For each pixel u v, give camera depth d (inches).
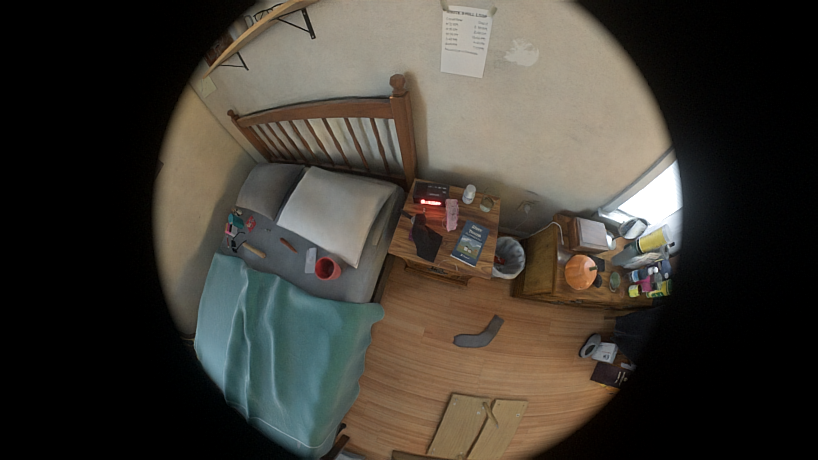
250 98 27.90
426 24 13.57
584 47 8.94
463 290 46.73
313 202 32.37
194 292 35.59
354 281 30.01
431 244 28.84
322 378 21.56
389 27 14.54
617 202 23.42
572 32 8.35
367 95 24.94
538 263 37.02
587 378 27.66
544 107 17.85
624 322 25.36
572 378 29.35
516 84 16.92
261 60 18.73
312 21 13.56
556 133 20.21
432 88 21.45
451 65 17.55
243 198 36.17
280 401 18.13
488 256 27.43
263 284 29.89
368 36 15.89
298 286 30.13
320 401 19.44
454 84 19.98
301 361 23.35
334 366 23.05
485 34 12.91
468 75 18.05
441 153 32.82
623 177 19.11
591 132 16.98
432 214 31.49
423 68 19.01
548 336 37.51
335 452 19.01
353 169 43.05
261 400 17.69
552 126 19.61
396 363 38.97
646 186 16.46
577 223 27.60
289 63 19.97
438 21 12.97
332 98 26.58
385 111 24.36
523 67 14.66
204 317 25.37
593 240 25.50
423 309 45.32
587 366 29.74
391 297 47.33
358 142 33.85
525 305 42.74
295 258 32.92
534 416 26.20
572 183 26.55
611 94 11.15
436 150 32.51
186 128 25.76
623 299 21.61
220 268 32.09
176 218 28.84
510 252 43.63
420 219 30.62
